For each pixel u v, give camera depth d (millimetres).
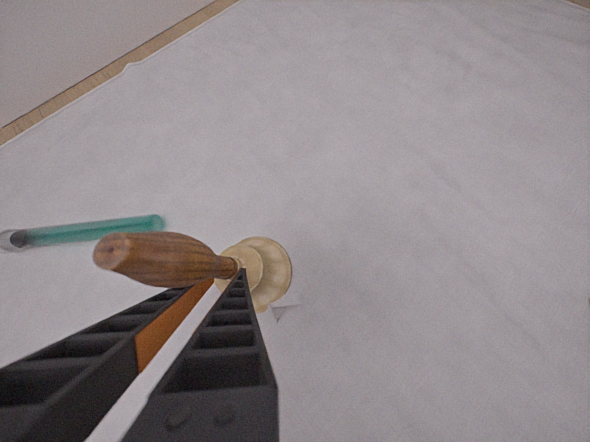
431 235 216
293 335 194
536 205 219
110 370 62
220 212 242
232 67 325
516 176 231
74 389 52
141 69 335
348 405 174
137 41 355
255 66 322
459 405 169
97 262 63
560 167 231
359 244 218
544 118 254
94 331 77
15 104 309
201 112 297
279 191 238
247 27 356
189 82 320
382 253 213
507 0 332
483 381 173
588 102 257
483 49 300
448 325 188
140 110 307
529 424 162
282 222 231
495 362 177
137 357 73
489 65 289
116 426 180
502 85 275
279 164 258
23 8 262
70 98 328
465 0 339
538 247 205
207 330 75
